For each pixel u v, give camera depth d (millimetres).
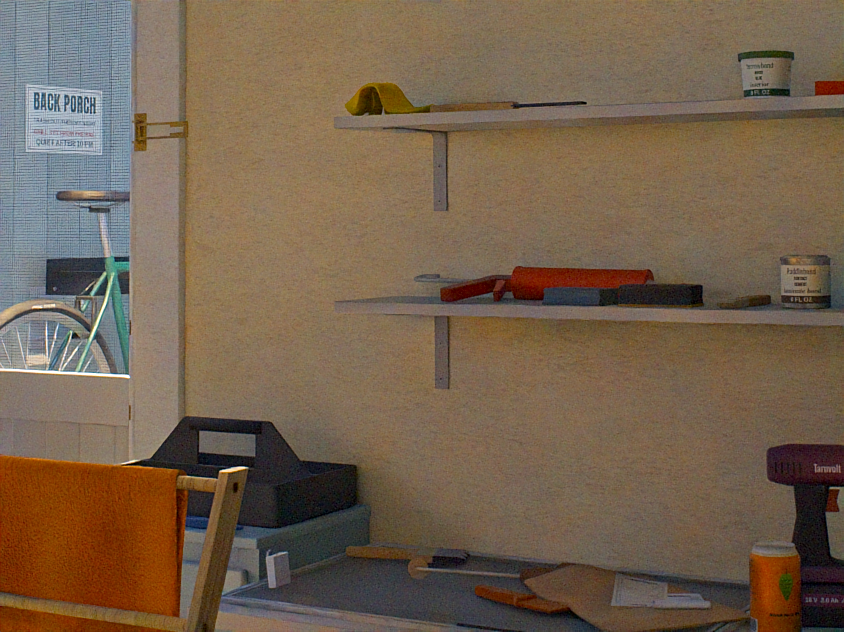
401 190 2872
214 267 3063
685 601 2295
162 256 3100
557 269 2653
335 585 2507
